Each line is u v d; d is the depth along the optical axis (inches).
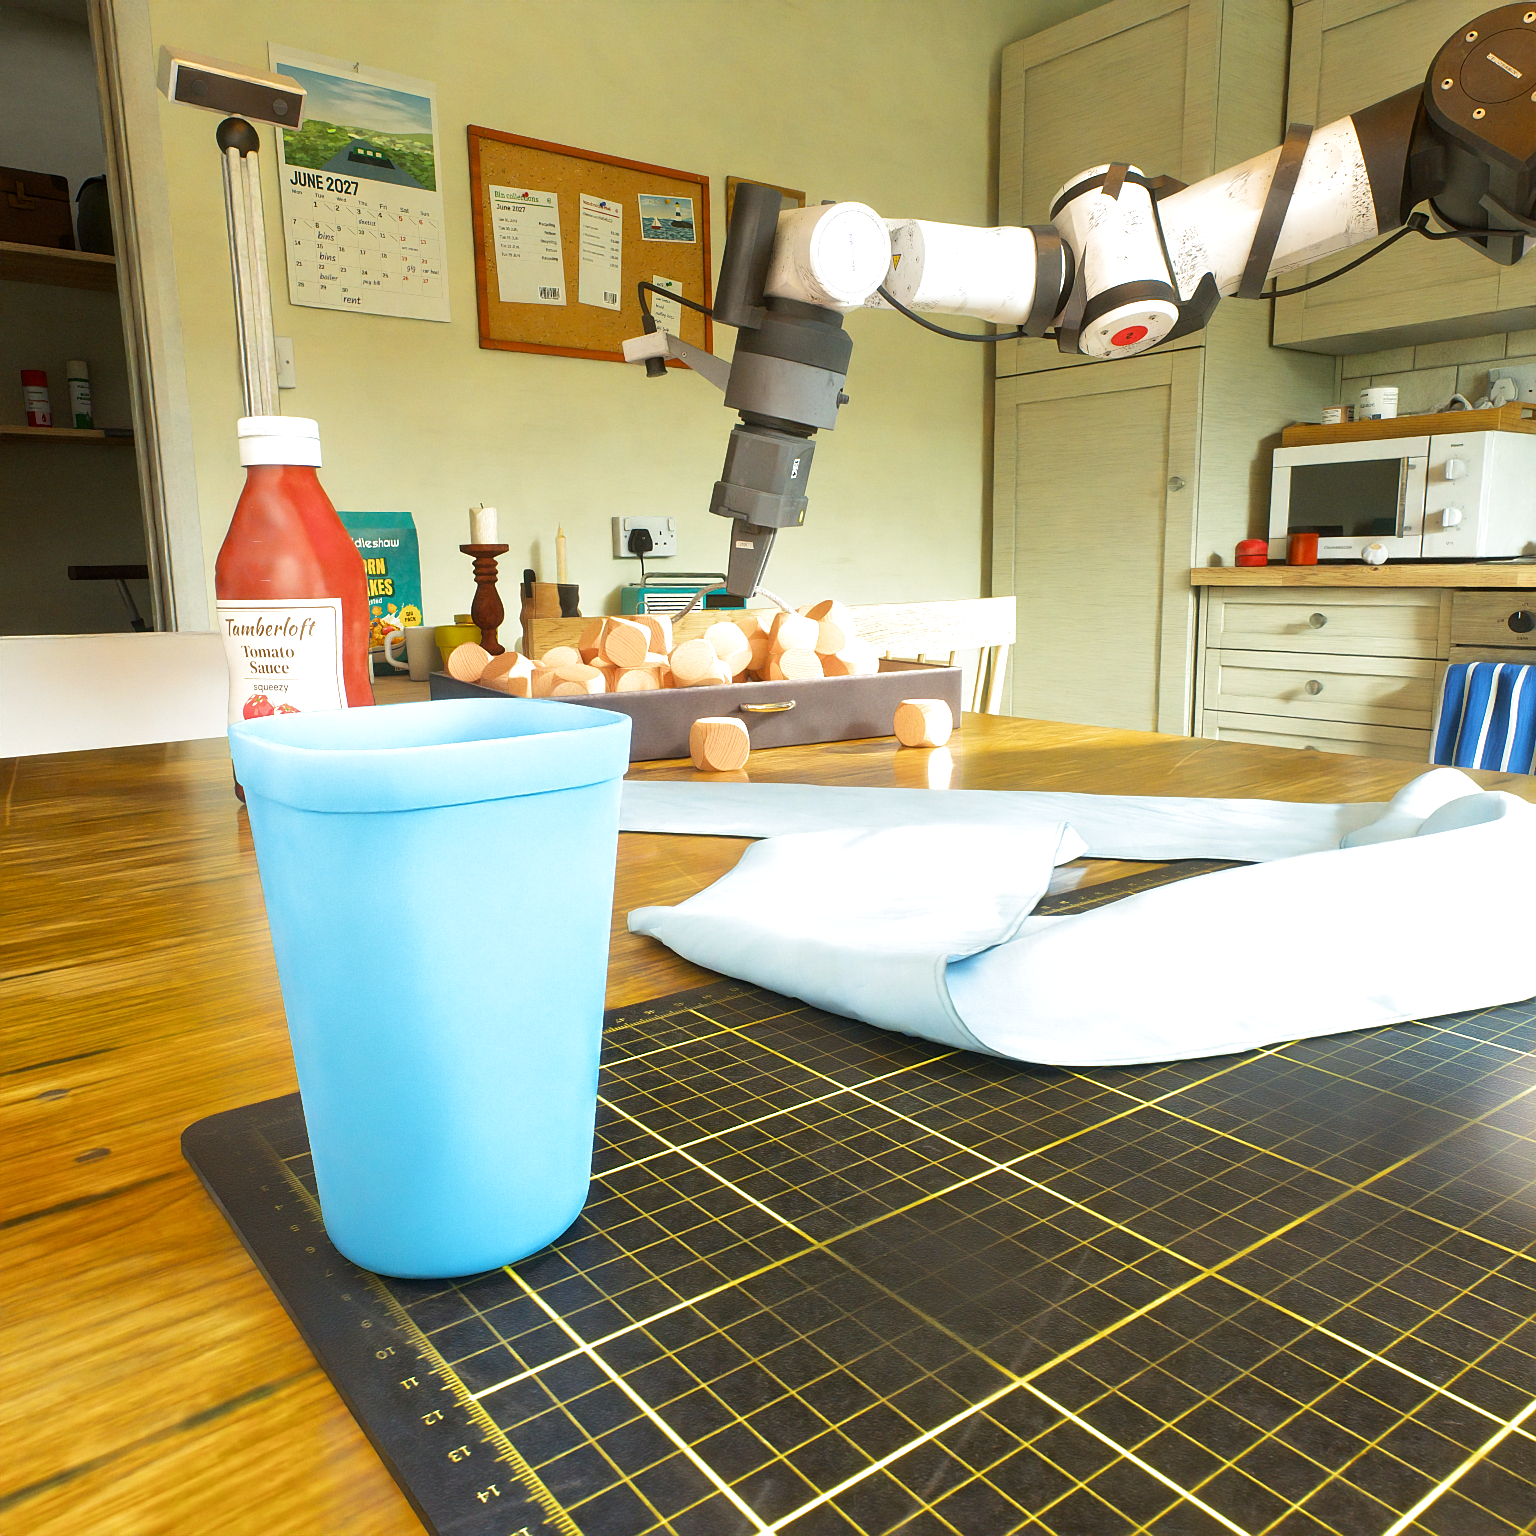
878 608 76.05
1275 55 114.29
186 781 30.57
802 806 25.95
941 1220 9.80
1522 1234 9.56
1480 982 14.69
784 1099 11.99
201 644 66.14
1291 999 14.22
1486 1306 8.67
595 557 105.95
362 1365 8.19
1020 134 125.06
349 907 8.12
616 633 34.02
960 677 37.16
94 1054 13.73
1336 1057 12.82
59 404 153.87
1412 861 14.95
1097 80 118.20
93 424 153.86
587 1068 9.31
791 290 36.36
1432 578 99.08
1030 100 124.12
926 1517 6.84
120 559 159.85
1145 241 39.14
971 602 81.35
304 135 87.53
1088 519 124.23
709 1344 8.33
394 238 92.10
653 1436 7.48
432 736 10.46
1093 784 28.31
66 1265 9.65
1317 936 14.98
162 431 83.87
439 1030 8.40
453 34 93.46
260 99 35.05
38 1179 11.00
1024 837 20.33
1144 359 117.18
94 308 155.04
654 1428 7.55
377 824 7.95
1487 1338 8.33
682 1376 8.01
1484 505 104.07
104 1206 10.51
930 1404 7.72
